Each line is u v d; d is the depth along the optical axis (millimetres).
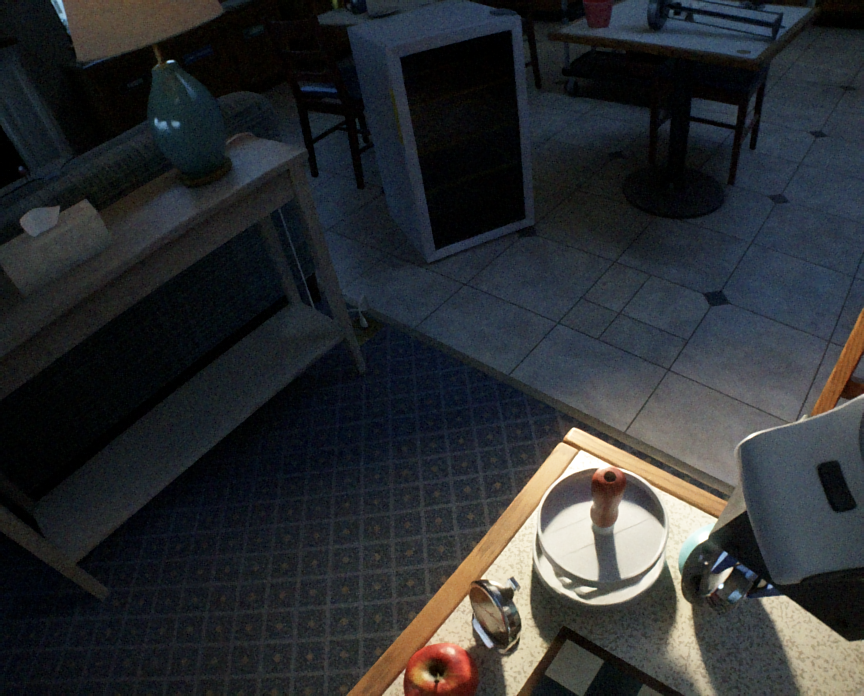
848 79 3091
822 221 2093
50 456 1523
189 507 1579
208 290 1732
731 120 2838
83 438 1591
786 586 288
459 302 2053
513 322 1935
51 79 3511
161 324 1649
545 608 530
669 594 517
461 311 2016
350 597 1324
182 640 1286
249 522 1517
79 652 1286
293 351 1715
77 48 1004
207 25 3695
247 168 1320
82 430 1580
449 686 439
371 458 1619
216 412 1578
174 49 3604
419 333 1963
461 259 2240
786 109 2873
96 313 1123
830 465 209
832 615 274
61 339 1082
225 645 1267
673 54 1649
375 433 1683
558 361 1776
